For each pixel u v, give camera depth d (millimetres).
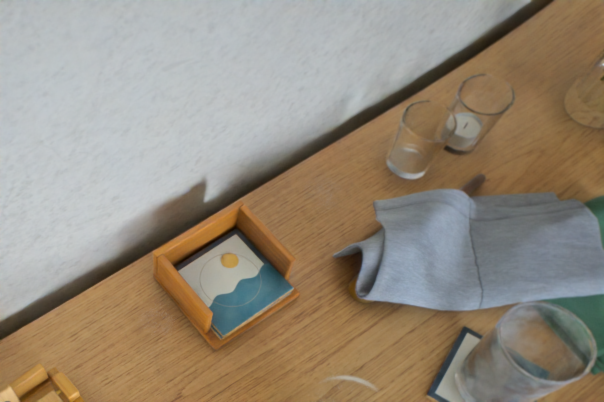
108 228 593
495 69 744
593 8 771
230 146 612
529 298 597
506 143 701
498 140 703
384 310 611
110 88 451
